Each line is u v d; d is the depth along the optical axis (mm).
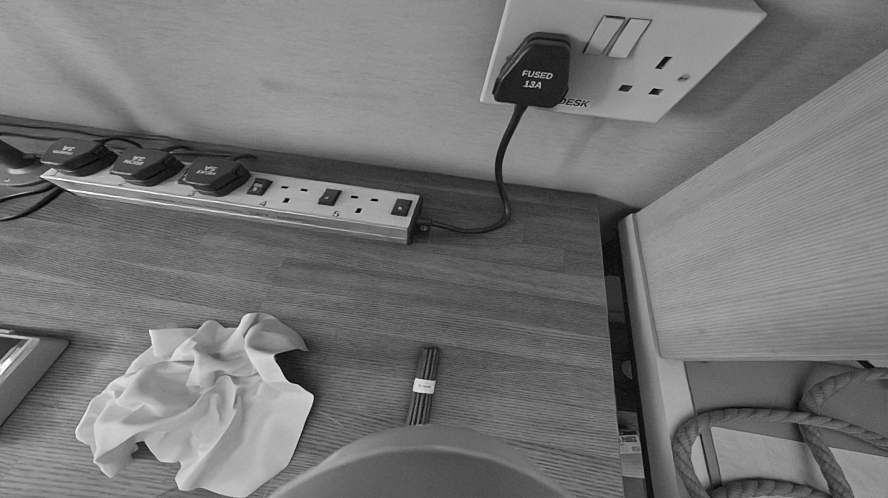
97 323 276
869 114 177
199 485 203
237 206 311
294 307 292
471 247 339
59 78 351
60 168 308
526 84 210
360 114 329
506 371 267
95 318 278
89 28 282
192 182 293
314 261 321
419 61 261
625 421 658
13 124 418
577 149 327
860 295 161
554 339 284
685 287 272
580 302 307
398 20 232
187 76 317
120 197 340
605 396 258
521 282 317
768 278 207
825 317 172
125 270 306
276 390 247
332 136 371
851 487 227
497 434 240
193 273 307
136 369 244
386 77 281
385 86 290
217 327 273
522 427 243
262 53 278
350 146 383
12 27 294
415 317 291
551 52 187
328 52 266
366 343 275
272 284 304
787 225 204
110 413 211
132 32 279
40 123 428
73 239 324
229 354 250
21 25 290
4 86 380
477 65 256
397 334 281
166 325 258
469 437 87
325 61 275
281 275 310
